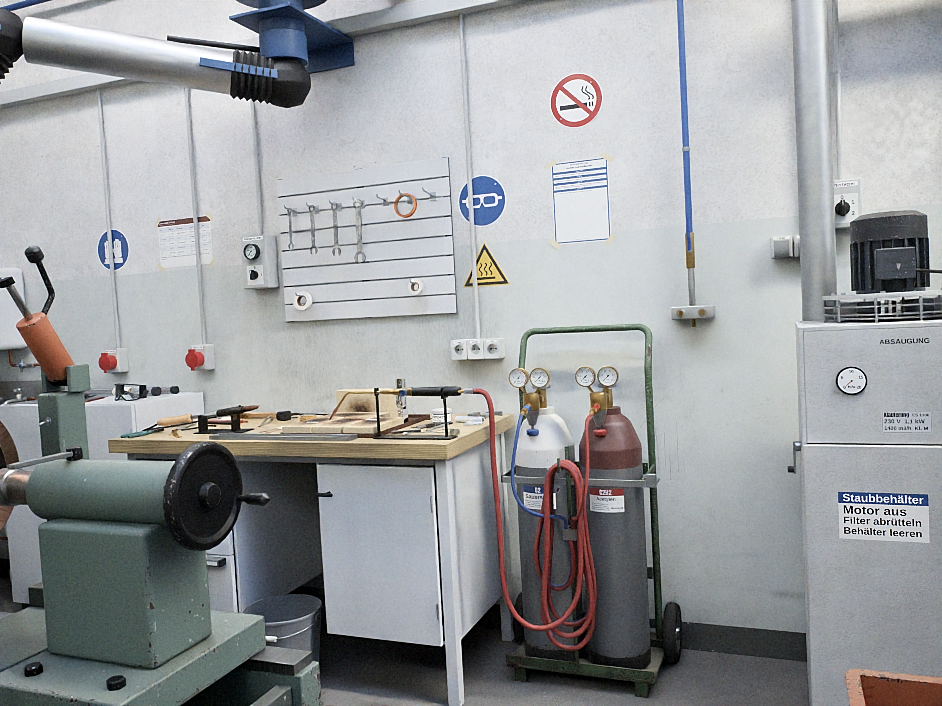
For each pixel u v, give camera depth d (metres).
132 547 1.220
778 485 2.678
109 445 2.892
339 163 3.220
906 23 2.453
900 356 1.951
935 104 2.439
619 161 2.804
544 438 2.603
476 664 2.798
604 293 2.854
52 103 3.771
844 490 2.002
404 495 2.496
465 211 3.030
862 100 2.511
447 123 3.035
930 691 1.379
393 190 3.122
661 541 2.836
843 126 2.536
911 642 1.968
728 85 2.655
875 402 1.978
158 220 3.578
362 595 2.576
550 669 2.603
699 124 2.697
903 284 2.088
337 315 3.253
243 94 2.880
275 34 2.849
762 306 2.660
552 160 2.891
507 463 3.034
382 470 2.519
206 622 1.332
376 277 3.175
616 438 2.520
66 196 3.776
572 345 2.910
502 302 3.000
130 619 1.231
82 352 3.802
